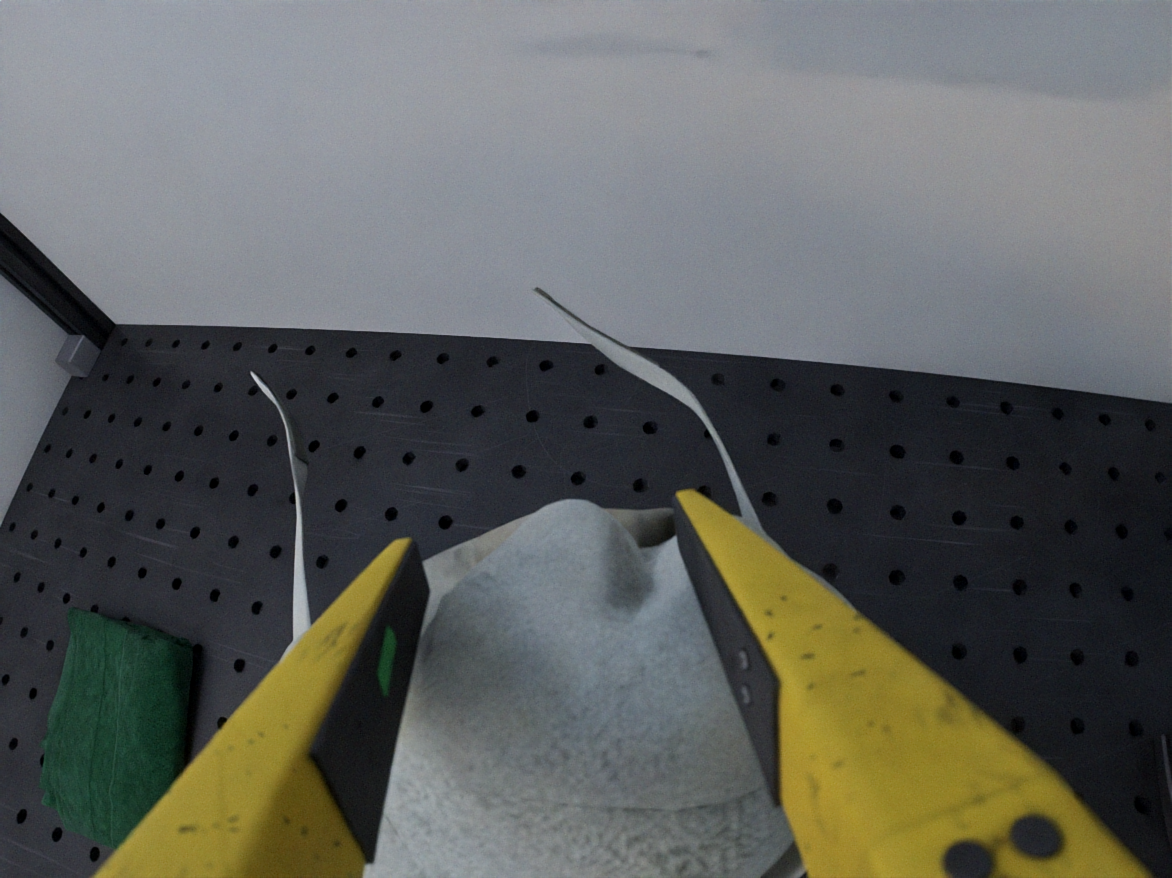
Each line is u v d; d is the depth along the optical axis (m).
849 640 0.080
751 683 0.089
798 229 0.425
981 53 0.278
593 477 0.535
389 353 0.630
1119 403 0.484
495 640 0.132
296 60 0.366
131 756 0.441
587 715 0.118
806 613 0.089
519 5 0.318
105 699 0.468
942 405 0.514
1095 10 0.240
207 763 0.073
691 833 0.109
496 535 0.207
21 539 0.605
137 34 0.351
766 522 0.494
